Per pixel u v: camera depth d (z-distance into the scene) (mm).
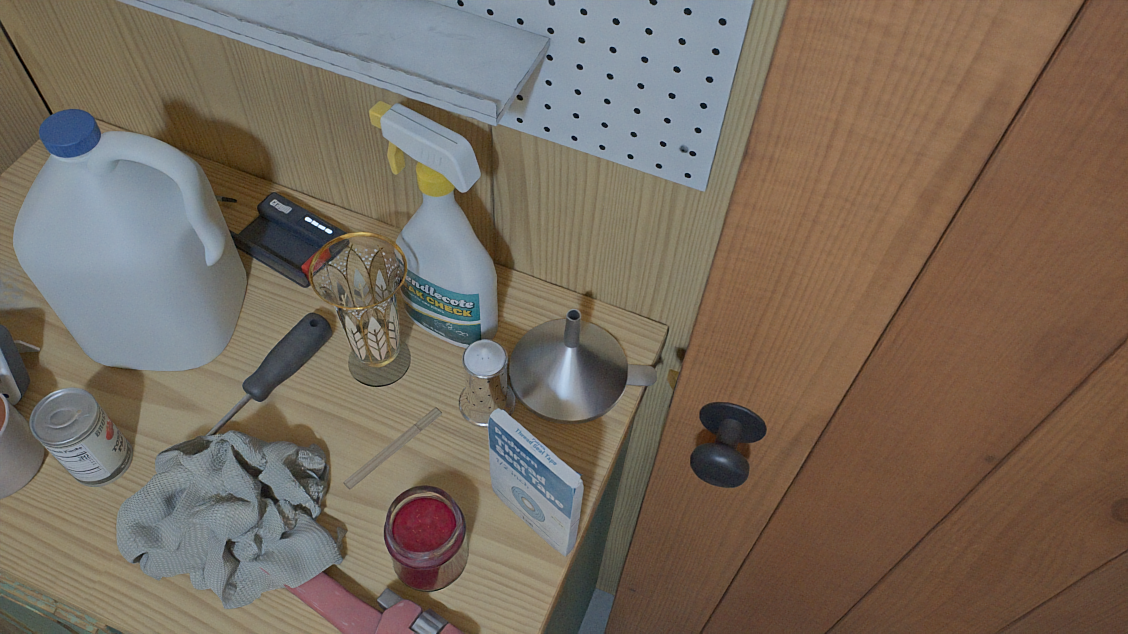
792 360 733
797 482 883
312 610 772
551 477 701
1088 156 494
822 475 856
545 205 889
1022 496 766
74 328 843
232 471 749
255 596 776
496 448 753
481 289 846
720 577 1137
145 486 749
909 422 742
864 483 840
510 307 960
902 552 918
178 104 1004
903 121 519
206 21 682
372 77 658
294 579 757
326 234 973
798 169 574
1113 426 657
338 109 900
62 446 758
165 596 773
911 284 619
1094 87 462
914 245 589
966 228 563
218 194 1030
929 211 563
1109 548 781
